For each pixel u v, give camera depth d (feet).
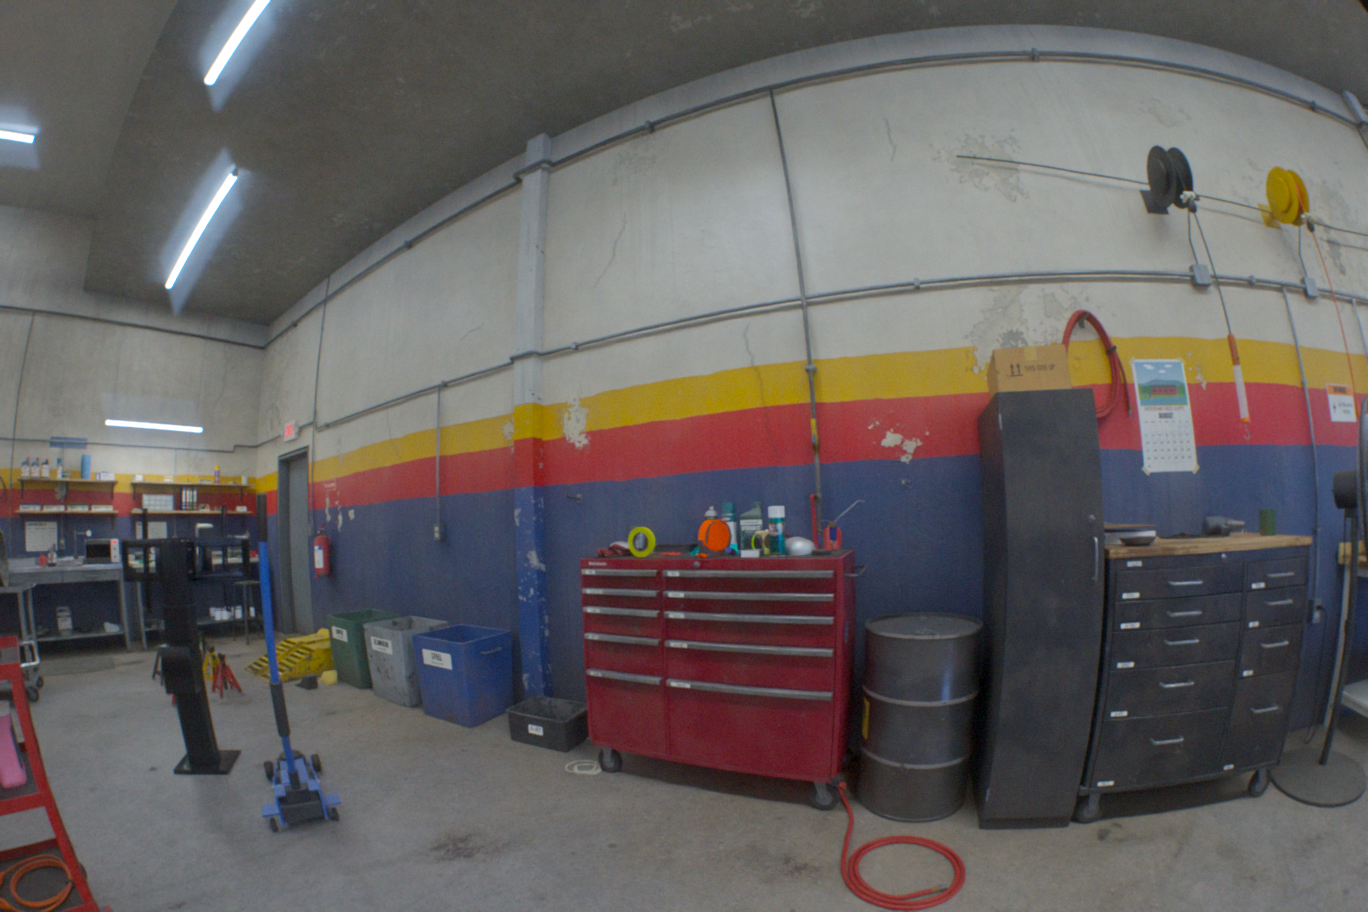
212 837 4.096
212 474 15.818
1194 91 3.649
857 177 7.096
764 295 7.919
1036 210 5.769
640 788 6.836
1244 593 3.216
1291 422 3.737
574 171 9.780
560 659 9.829
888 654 5.593
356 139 8.776
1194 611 3.506
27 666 1.916
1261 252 3.672
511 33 6.739
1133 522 5.334
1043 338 5.921
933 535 6.778
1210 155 3.860
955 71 6.056
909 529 6.942
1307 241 2.945
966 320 6.462
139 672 9.349
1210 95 3.450
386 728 8.662
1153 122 4.364
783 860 4.886
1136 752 3.807
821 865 4.697
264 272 13.499
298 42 5.421
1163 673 3.731
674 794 6.630
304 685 10.428
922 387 6.820
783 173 7.683
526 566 9.827
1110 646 4.087
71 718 5.541
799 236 7.610
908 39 6.359
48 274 8.148
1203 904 2.007
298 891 3.698
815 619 5.743
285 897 3.536
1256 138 3.086
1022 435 4.629
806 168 7.490
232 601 16.412
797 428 7.714
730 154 8.124
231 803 4.987
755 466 8.032
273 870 3.908
